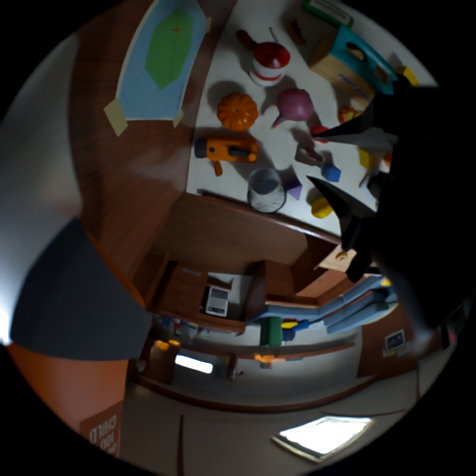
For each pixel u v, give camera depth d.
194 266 2.012
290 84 0.180
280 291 1.435
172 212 1.416
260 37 0.104
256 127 0.262
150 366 1.119
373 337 1.054
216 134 0.283
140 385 0.806
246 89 0.205
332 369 1.132
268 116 0.240
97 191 0.096
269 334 1.147
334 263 0.793
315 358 1.339
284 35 0.088
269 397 1.025
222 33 0.102
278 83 0.172
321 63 0.099
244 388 1.251
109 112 0.066
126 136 0.105
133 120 0.102
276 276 1.569
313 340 1.539
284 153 0.291
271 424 0.471
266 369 1.401
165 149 0.199
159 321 1.889
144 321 0.082
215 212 1.351
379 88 0.063
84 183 0.076
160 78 0.094
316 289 1.320
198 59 0.126
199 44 0.094
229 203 0.385
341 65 0.074
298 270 1.565
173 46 0.065
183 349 1.628
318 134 0.100
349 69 0.071
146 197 0.197
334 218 0.381
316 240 0.853
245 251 1.666
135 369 1.000
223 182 0.364
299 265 1.577
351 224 0.073
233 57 0.152
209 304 1.695
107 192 0.111
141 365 0.999
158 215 0.261
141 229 0.207
